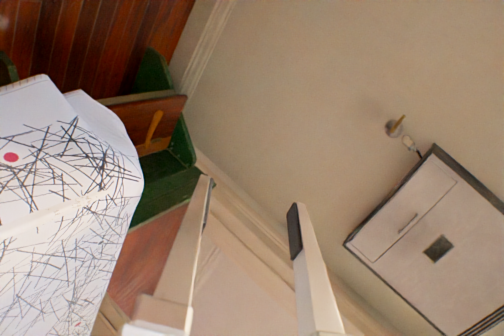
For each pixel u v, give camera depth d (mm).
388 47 1006
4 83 823
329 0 1058
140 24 1178
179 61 1439
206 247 1672
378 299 1269
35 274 281
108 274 414
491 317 931
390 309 1251
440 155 910
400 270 1070
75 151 293
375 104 1082
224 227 1324
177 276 120
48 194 255
